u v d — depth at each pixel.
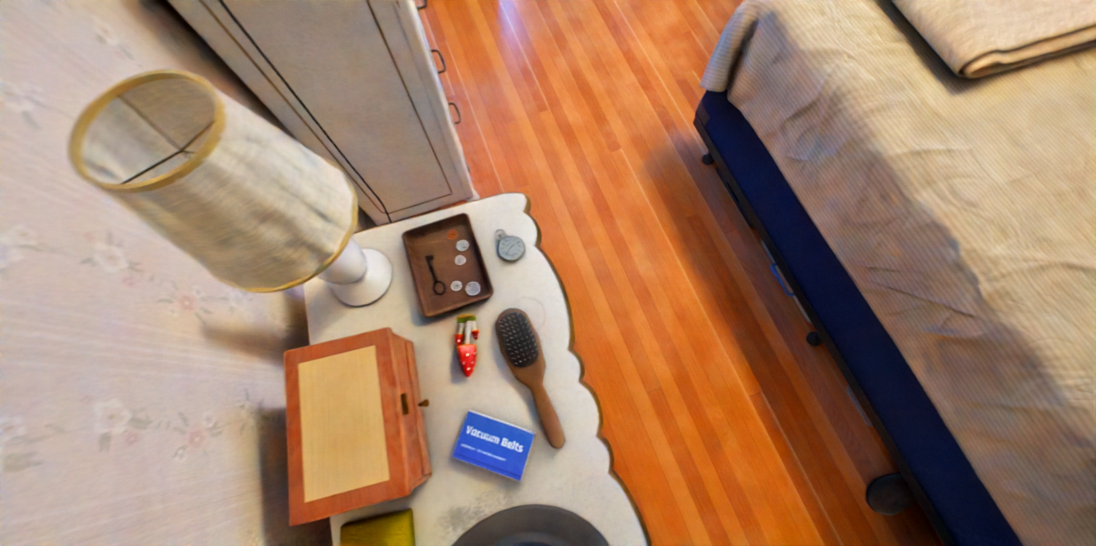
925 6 0.907
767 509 1.224
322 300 0.637
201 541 0.399
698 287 1.459
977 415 0.856
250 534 0.459
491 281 0.646
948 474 0.977
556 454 0.562
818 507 1.225
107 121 0.319
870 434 1.292
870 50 0.940
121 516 0.337
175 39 0.642
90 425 0.338
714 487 1.244
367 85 0.861
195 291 0.503
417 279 0.634
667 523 1.213
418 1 1.945
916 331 0.924
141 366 0.400
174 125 0.366
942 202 0.816
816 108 0.981
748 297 1.445
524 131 1.690
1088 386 0.695
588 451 0.563
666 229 1.536
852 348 1.130
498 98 1.748
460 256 0.655
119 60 0.510
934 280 0.848
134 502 0.351
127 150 0.340
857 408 1.264
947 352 0.873
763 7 1.045
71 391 0.333
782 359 1.372
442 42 1.857
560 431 0.556
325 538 0.586
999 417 0.816
